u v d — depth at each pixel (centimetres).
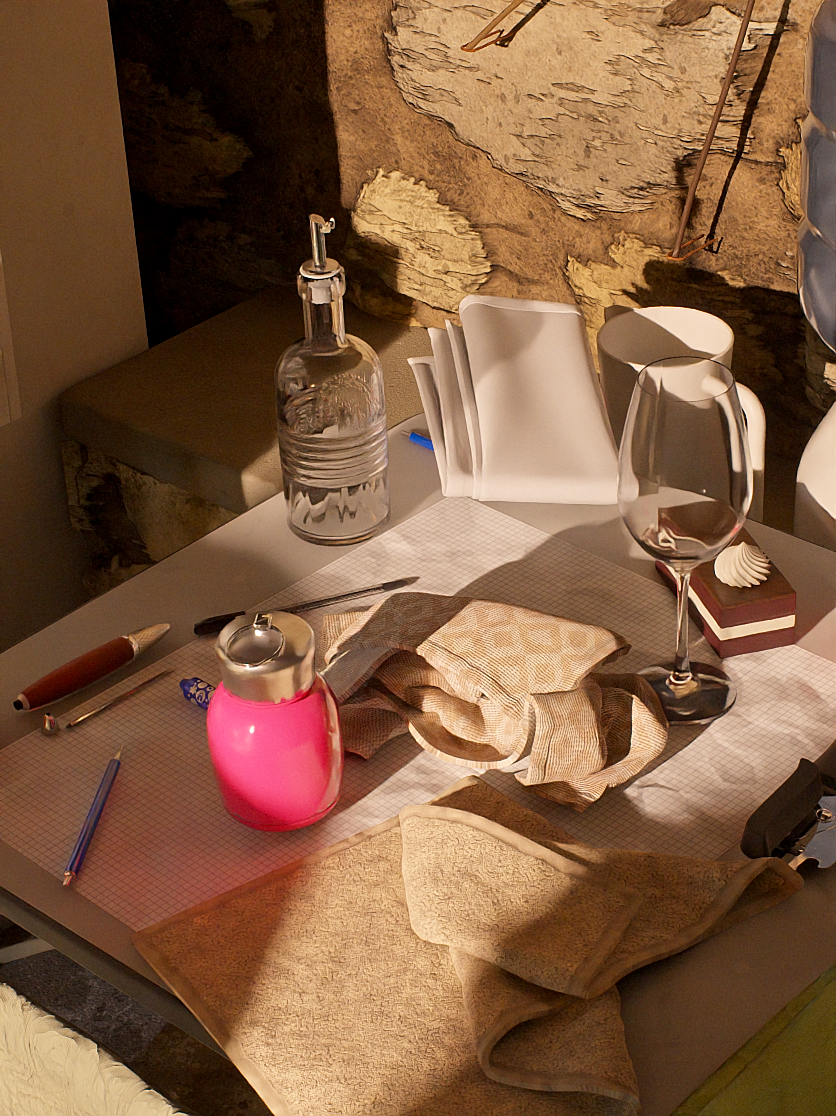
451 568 166.1
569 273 220.3
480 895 132.0
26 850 141.7
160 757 149.0
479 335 180.8
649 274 212.2
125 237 231.5
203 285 256.3
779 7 192.3
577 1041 124.1
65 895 138.1
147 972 132.2
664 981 129.6
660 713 148.0
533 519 171.2
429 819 136.0
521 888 132.5
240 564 167.9
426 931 130.8
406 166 231.0
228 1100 229.4
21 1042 148.9
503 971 128.7
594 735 142.1
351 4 224.2
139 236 263.4
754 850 135.0
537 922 130.6
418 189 229.9
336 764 140.5
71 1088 147.1
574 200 214.8
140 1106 142.0
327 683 140.6
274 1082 124.6
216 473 217.7
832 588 161.8
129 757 149.1
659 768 145.7
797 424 210.8
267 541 170.3
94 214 227.4
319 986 129.9
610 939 129.1
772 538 167.6
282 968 131.3
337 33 226.5
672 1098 122.2
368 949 132.3
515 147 216.7
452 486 167.7
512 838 134.2
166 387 229.8
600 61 205.5
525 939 129.1
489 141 218.9
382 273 235.6
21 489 232.1
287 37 233.1
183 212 255.8
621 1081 120.8
